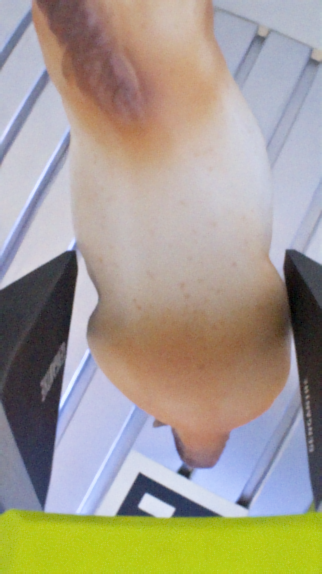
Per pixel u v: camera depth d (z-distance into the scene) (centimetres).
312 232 30.9
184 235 10.4
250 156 10.9
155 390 11.8
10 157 33.5
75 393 32.2
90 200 11.3
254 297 10.7
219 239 10.5
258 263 10.8
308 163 31.2
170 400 12.0
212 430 13.1
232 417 12.6
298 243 31.8
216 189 10.3
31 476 8.6
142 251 10.6
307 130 31.5
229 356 11.0
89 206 11.4
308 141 31.4
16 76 34.3
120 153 10.0
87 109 9.6
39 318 9.5
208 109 10.0
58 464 30.6
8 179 33.3
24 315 9.3
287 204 31.0
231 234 10.6
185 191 10.2
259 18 32.2
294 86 32.0
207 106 10.0
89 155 10.8
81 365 31.3
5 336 8.5
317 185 31.0
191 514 29.2
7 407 7.5
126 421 30.5
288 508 28.6
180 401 11.9
